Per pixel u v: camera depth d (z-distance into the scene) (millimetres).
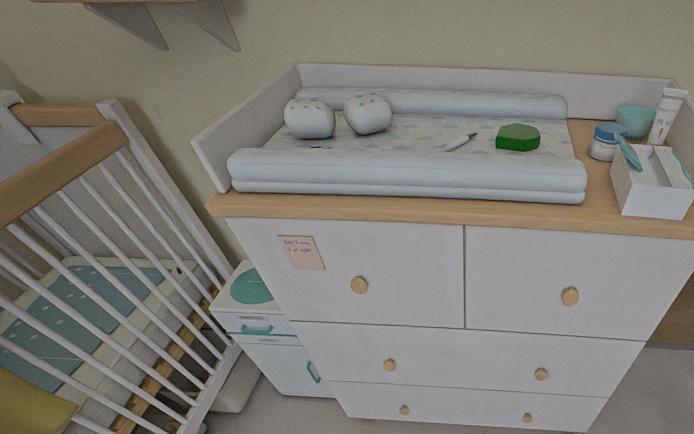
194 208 1133
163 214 960
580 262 659
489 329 840
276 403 1437
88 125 819
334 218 598
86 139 750
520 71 765
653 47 739
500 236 623
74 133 844
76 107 793
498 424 1273
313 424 1387
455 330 851
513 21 719
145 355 962
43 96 872
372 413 1260
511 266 678
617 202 613
